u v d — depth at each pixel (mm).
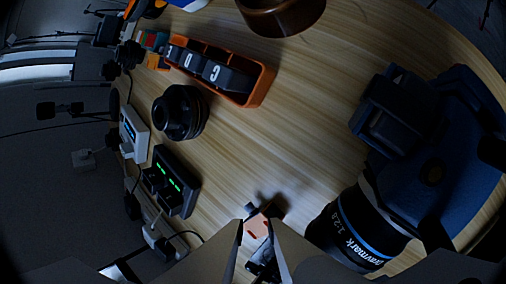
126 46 229
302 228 160
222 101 184
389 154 58
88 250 182
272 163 166
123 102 352
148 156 303
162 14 229
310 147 145
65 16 932
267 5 139
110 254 215
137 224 330
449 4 328
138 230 317
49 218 152
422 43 79
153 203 341
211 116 195
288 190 162
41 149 249
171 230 304
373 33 100
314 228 98
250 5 147
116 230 278
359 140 123
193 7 164
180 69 177
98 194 322
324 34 121
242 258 217
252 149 174
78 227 207
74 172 311
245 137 176
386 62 101
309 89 137
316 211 150
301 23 119
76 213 230
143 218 322
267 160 168
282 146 158
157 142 272
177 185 219
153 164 251
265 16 112
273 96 154
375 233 62
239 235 103
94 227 241
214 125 195
